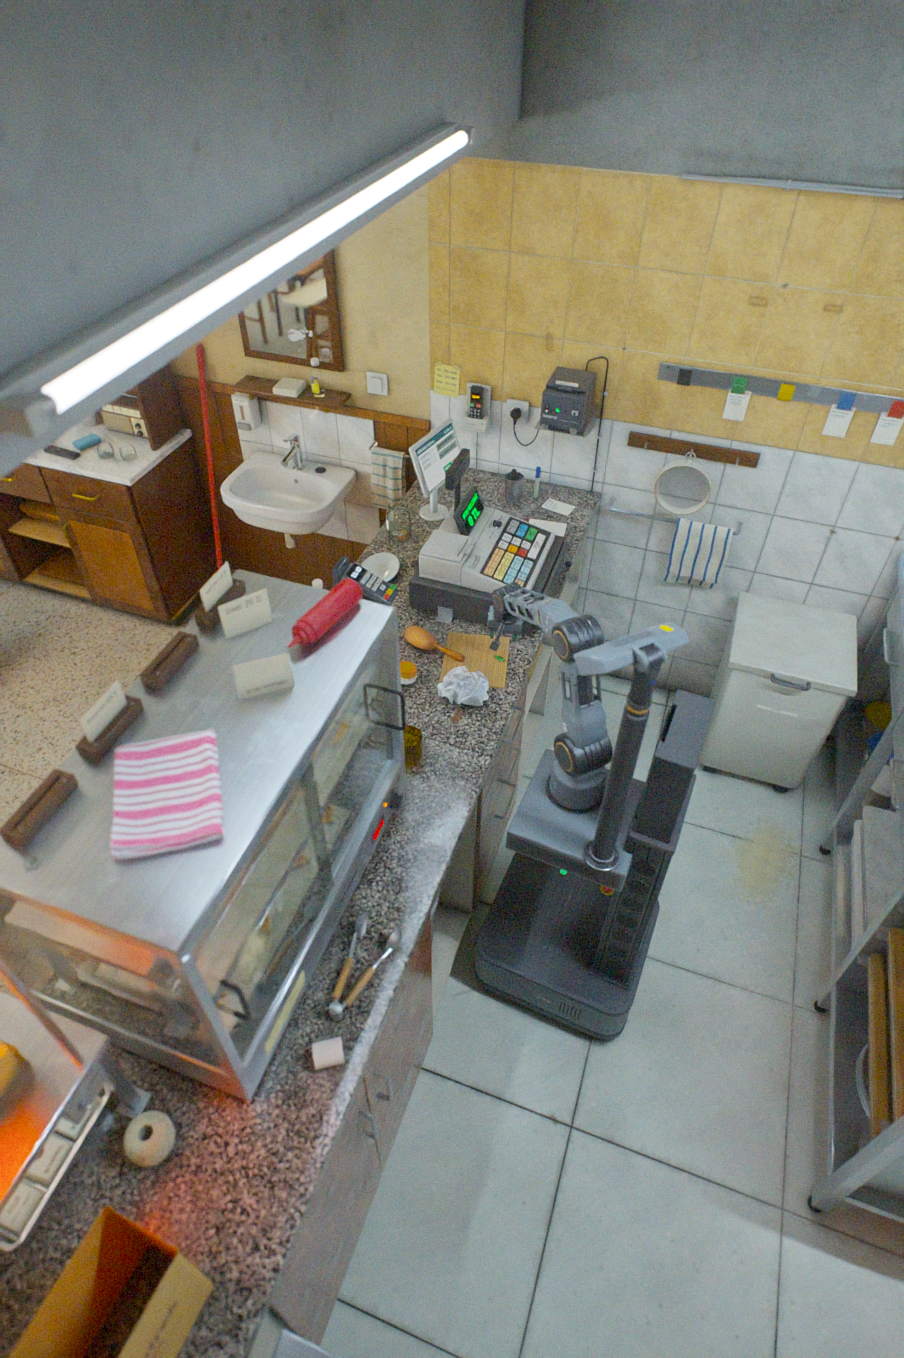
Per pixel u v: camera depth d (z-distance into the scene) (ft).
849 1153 7.050
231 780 4.389
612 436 9.695
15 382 2.897
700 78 7.174
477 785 6.887
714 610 10.826
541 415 9.014
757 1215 7.268
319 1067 5.151
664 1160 7.581
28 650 12.620
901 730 8.082
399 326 9.724
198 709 4.768
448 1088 8.030
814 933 9.235
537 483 10.000
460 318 9.389
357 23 4.670
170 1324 4.003
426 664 7.960
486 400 9.907
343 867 5.827
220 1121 5.005
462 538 8.318
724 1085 8.058
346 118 4.806
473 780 6.926
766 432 9.024
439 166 6.289
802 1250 7.082
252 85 3.909
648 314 8.636
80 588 13.194
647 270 8.354
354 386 10.492
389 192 5.062
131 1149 4.709
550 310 8.968
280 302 9.975
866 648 10.206
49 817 4.189
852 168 7.218
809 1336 6.661
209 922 3.942
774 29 6.788
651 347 8.851
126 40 3.126
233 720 4.706
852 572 9.771
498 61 6.951
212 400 11.454
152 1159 4.716
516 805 10.512
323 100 4.527
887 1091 6.672
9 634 12.889
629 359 9.020
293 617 5.372
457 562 8.086
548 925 8.407
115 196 3.261
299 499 11.500
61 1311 3.864
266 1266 4.480
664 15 6.976
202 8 3.469
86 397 3.374
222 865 4.008
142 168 3.363
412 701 7.597
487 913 8.523
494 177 8.279
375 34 4.891
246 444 11.727
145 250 3.493
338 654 5.114
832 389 8.462
